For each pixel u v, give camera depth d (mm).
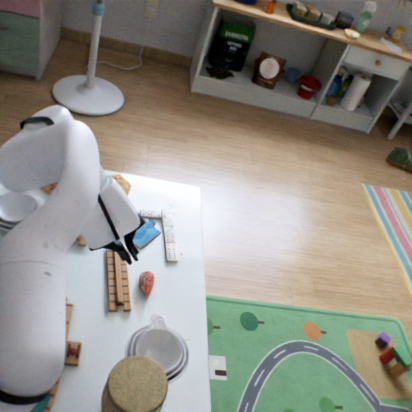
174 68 2812
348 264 1942
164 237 964
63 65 2476
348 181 2425
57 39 2597
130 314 811
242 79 2697
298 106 2761
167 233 970
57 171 569
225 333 1513
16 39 2113
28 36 2106
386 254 2065
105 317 792
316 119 2835
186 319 836
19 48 2147
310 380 1472
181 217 1029
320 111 2793
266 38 2728
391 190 2474
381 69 2576
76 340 746
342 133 2812
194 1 2593
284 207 2104
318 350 1568
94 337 759
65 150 537
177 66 2844
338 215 2178
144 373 592
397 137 3002
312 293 1761
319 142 2644
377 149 2792
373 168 2605
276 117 2717
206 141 2319
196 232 1007
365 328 1700
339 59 2537
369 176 2526
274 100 2724
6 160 569
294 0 2609
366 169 2573
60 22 2588
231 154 2297
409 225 2281
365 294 1839
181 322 829
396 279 1959
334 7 2646
